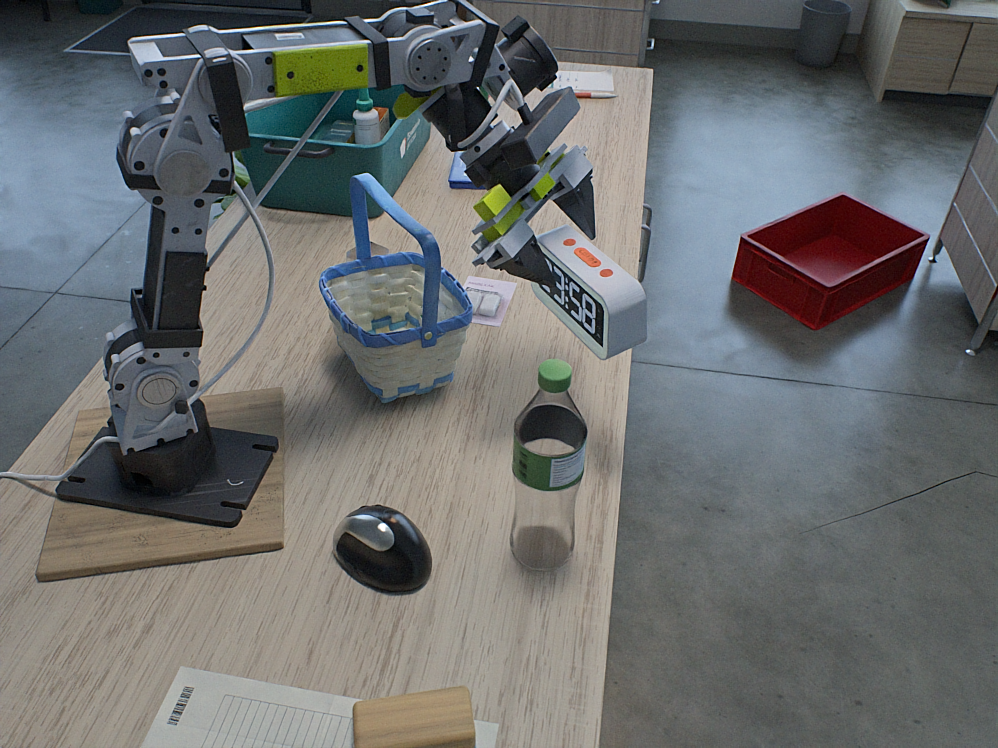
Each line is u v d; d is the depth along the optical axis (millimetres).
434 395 1047
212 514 868
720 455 2280
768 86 4303
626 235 1344
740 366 2571
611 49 3036
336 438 987
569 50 3065
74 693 738
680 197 3384
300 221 1368
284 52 685
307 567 846
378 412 1022
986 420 2395
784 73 4447
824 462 2263
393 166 1380
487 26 753
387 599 818
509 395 1048
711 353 2618
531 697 741
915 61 4011
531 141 762
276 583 831
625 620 1883
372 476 942
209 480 904
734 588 1950
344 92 1604
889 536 2070
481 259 814
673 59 4582
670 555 2022
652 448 2298
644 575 1977
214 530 864
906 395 2475
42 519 888
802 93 4239
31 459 955
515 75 813
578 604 816
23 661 761
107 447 855
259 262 1274
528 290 1223
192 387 839
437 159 1543
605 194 1447
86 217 3225
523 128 784
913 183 3506
